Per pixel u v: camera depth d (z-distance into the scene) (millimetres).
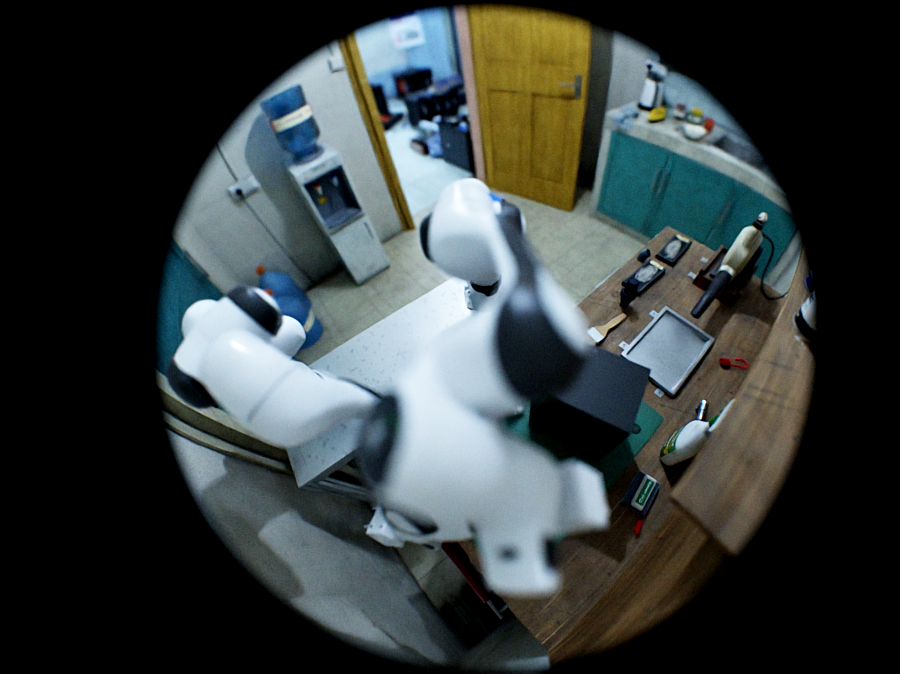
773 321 944
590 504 281
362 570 983
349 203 2066
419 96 3781
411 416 184
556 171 2490
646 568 547
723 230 1787
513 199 2920
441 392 241
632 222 2337
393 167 2289
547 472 257
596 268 2294
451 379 243
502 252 291
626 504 693
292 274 2318
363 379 1033
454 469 188
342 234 2048
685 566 426
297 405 366
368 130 2018
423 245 564
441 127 3116
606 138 2054
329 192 1919
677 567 447
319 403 390
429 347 283
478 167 3053
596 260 2342
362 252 2249
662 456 740
